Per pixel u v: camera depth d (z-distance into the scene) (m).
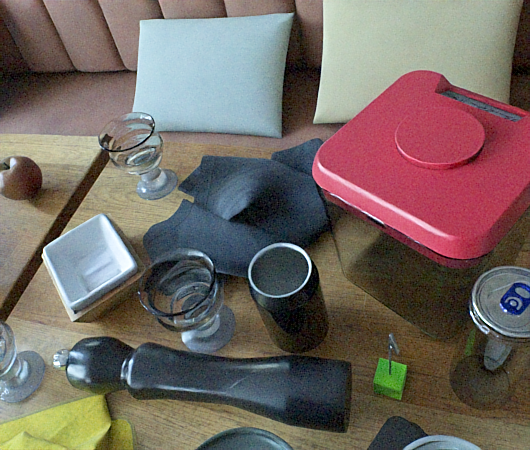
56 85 1.457
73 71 1.493
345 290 0.525
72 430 0.482
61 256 0.594
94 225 0.603
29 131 1.327
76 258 0.601
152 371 0.451
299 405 0.406
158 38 1.171
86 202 0.696
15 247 0.666
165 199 0.669
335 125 1.105
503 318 0.317
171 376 0.447
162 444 0.460
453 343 0.468
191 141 1.166
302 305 0.412
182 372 0.446
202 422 0.466
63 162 0.766
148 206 0.666
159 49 1.170
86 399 0.499
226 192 0.608
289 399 0.408
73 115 1.333
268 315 0.426
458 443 0.392
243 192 0.577
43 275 0.624
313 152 0.650
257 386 0.422
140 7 1.209
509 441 0.405
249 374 0.430
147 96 1.187
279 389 0.413
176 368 0.449
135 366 0.454
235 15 1.157
